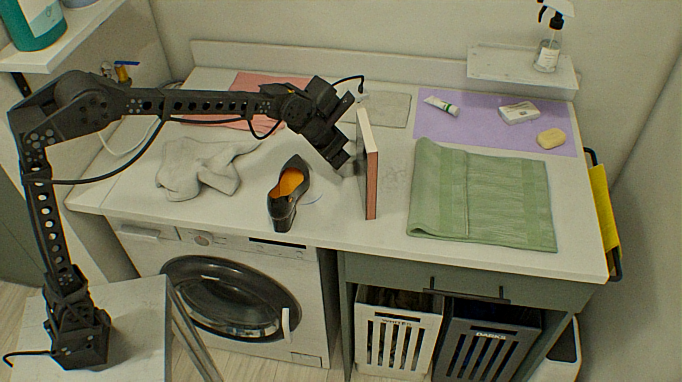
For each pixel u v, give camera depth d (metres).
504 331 1.785
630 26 1.219
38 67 0.878
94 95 0.638
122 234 1.287
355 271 1.171
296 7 1.370
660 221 1.266
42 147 0.623
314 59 1.469
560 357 1.573
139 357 0.931
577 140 1.288
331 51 1.439
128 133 1.346
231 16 1.427
